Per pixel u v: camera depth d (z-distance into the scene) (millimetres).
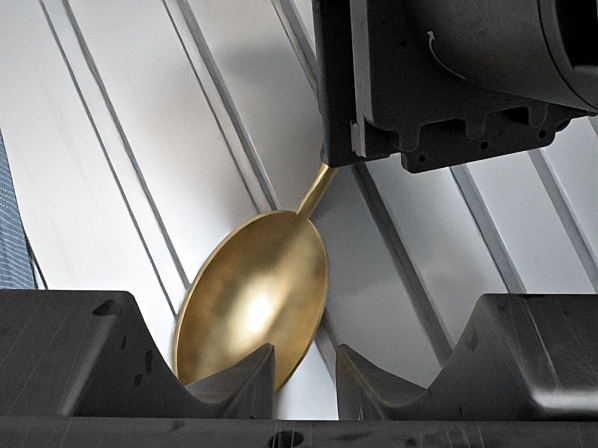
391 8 115
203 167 212
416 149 137
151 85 213
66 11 221
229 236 191
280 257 207
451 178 244
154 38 217
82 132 202
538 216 253
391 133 132
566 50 77
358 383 98
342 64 141
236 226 211
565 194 261
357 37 122
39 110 199
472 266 238
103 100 218
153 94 212
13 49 201
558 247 253
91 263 193
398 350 220
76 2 211
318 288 200
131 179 215
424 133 136
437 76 125
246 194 215
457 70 115
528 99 135
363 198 230
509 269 246
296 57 234
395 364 218
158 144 209
